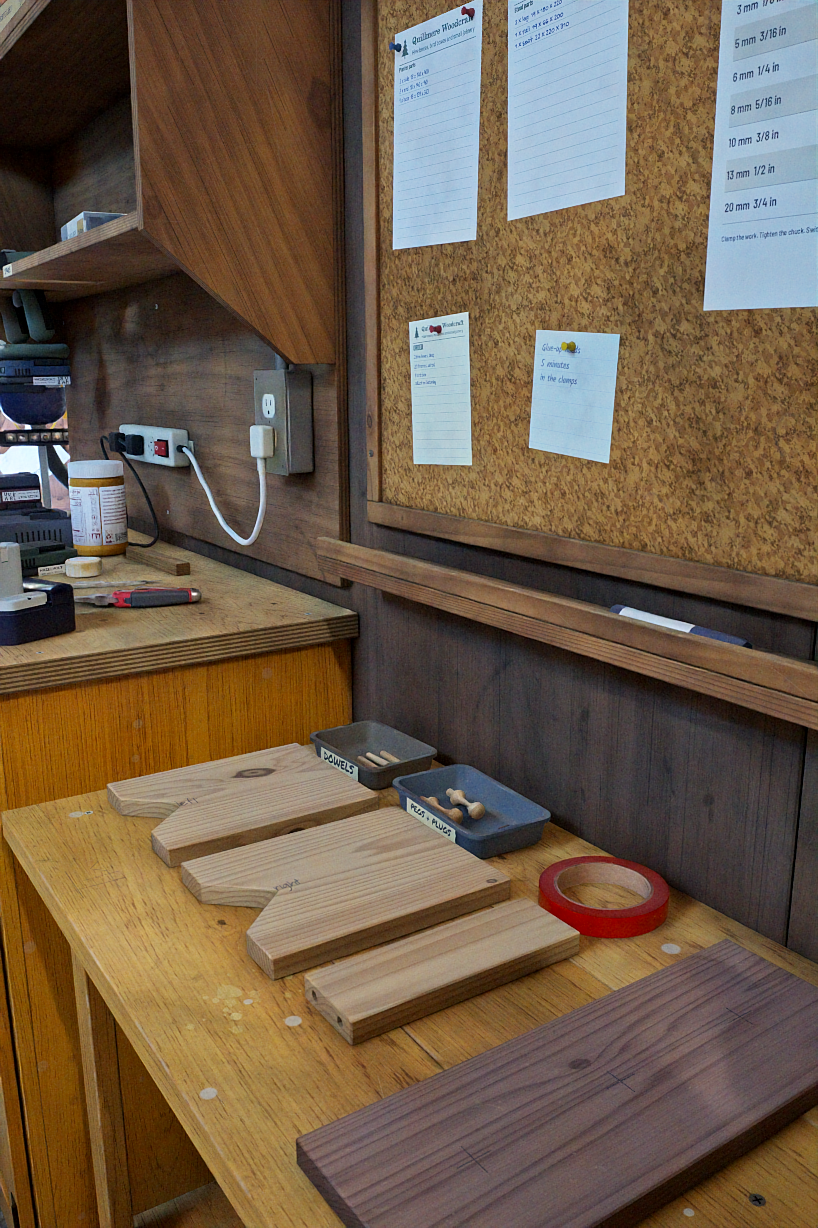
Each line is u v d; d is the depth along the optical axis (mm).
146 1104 1258
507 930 769
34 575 1515
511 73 893
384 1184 526
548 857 927
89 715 1124
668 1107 581
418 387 1077
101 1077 1060
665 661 734
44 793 1112
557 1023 659
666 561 810
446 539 1093
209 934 800
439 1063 650
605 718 920
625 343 824
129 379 1831
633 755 896
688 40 732
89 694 1120
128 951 776
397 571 1023
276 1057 654
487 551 1035
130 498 1912
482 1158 543
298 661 1258
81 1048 1089
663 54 752
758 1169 557
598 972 747
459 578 935
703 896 847
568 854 933
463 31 939
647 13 759
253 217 1119
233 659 1208
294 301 1164
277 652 1239
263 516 1311
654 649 742
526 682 1010
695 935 795
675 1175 531
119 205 1762
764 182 695
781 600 723
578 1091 595
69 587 1168
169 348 1649
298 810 984
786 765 760
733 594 759
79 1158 1220
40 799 1111
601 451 863
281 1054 657
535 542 942
